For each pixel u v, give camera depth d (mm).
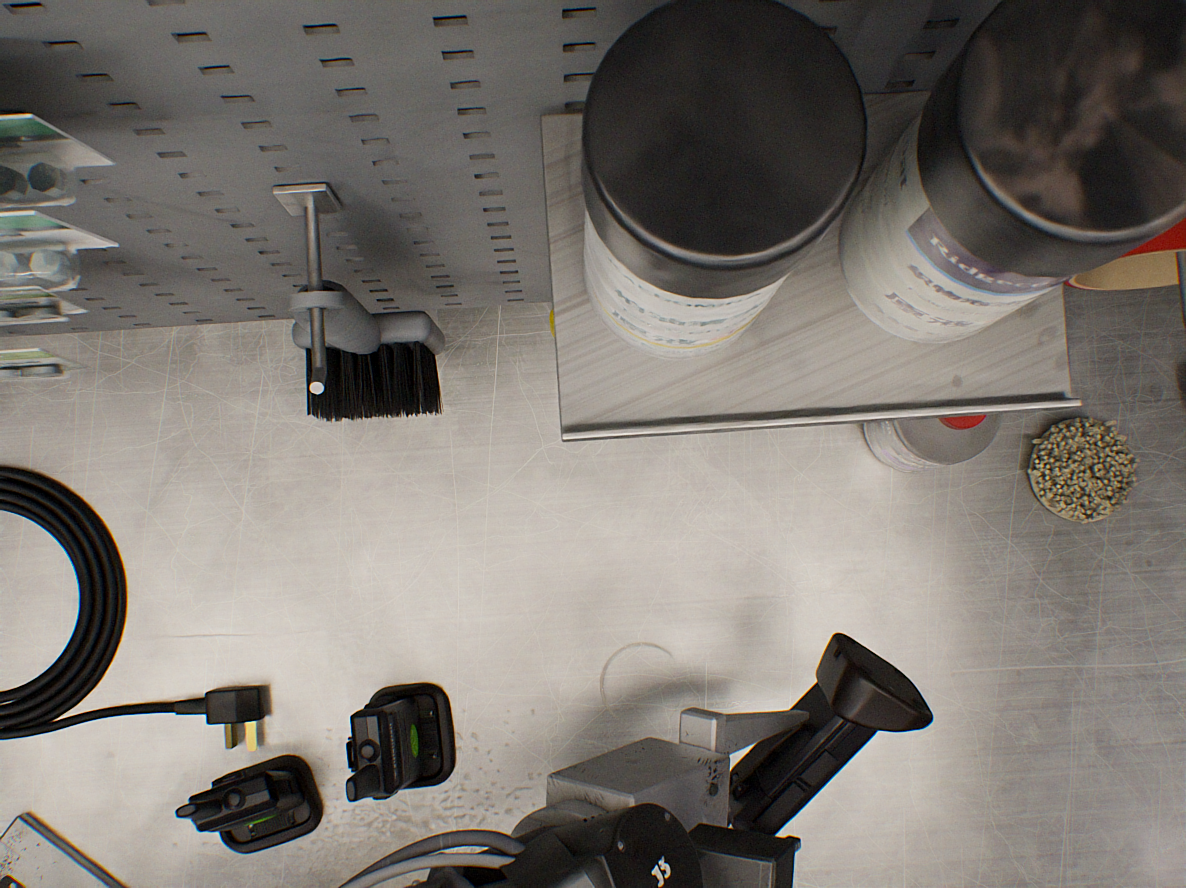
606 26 581
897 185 552
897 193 554
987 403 673
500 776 1328
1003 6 463
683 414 672
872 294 645
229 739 1302
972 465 1345
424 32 575
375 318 985
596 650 1334
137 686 1331
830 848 1325
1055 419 1347
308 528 1340
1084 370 1350
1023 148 459
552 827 858
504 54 606
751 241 458
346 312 827
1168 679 1335
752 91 460
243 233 887
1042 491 1325
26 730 1316
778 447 1345
